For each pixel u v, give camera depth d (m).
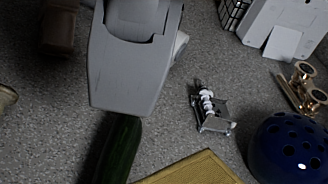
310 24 1.095
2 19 0.937
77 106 0.859
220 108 0.932
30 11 0.974
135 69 0.668
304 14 1.079
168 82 0.966
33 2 0.994
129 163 0.772
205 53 1.057
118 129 0.796
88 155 0.802
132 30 0.669
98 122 0.851
